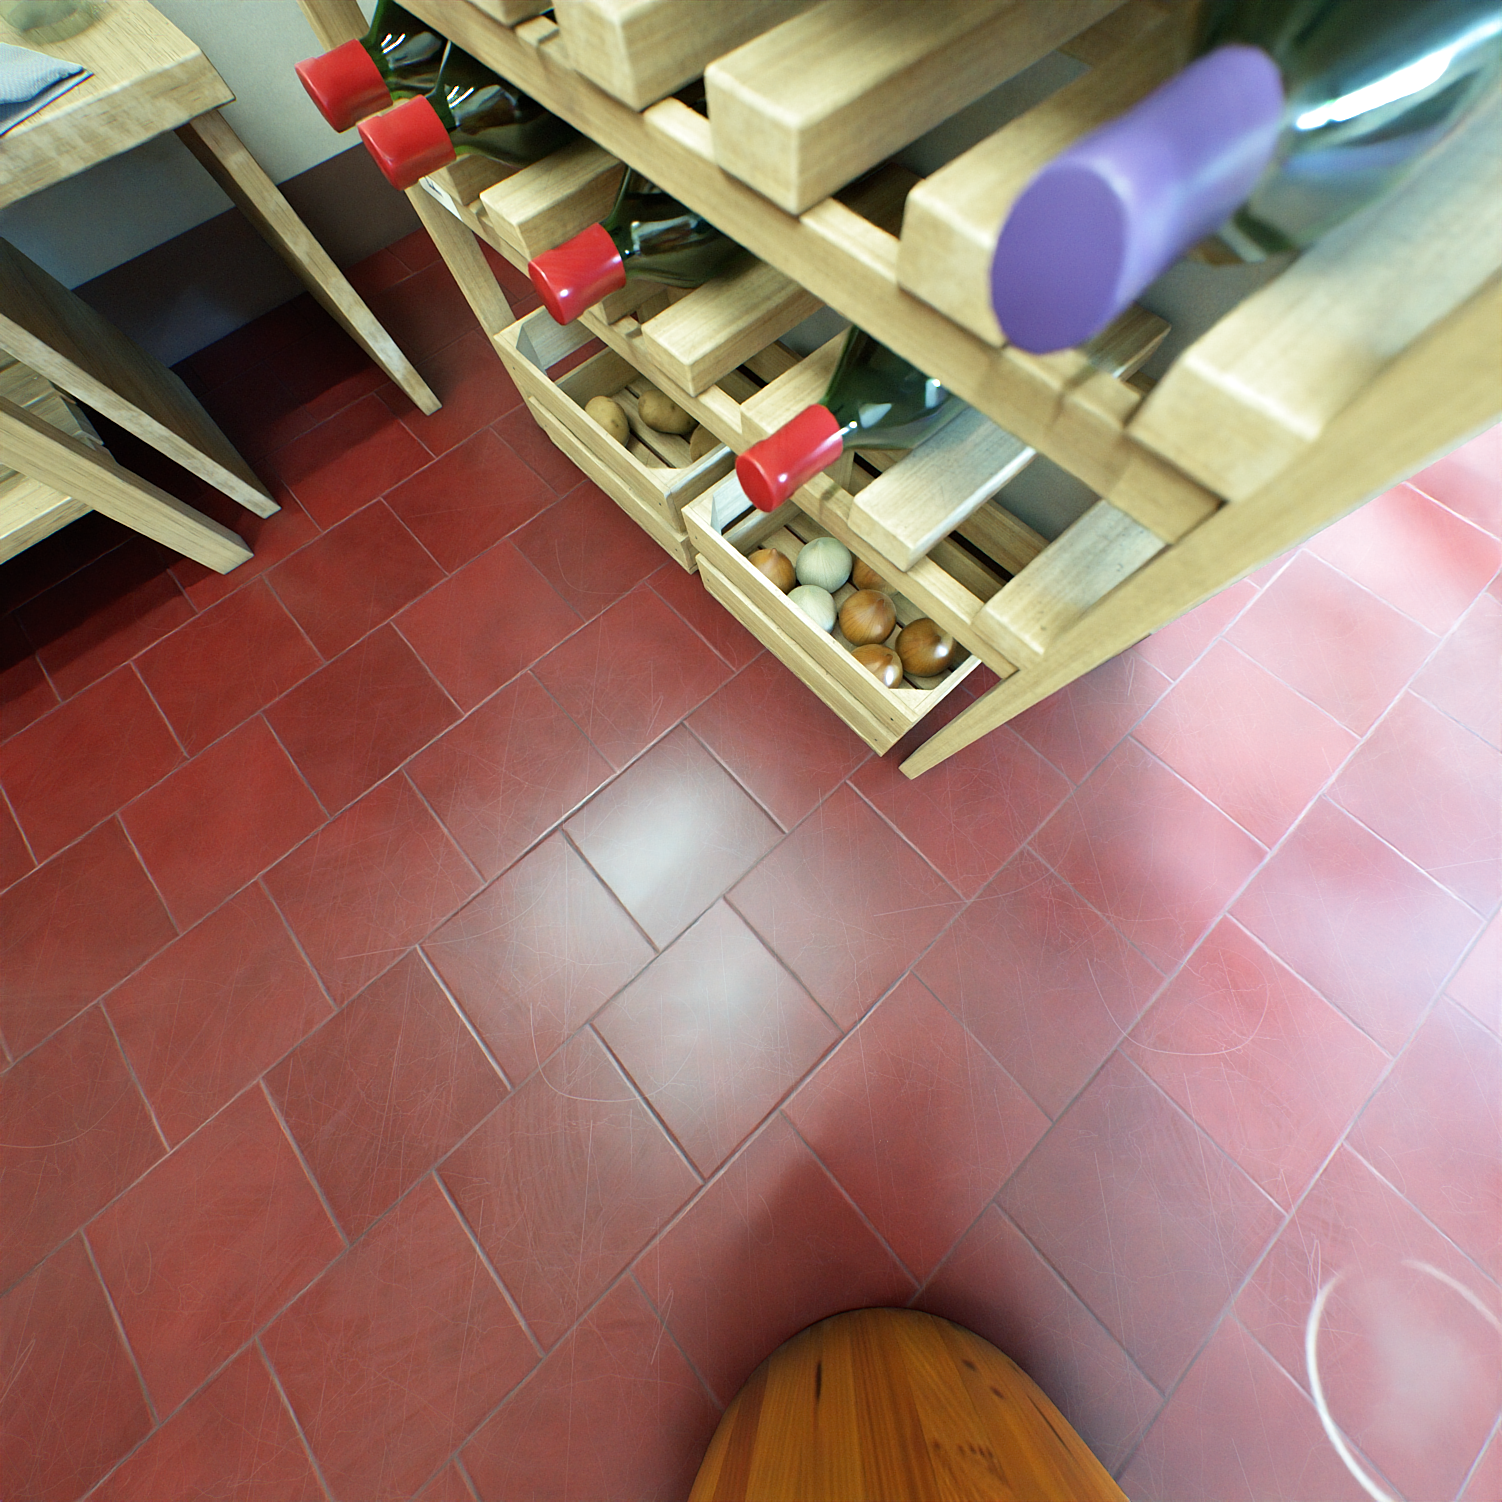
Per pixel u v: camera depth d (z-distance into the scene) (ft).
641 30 0.617
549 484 2.275
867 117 0.572
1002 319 0.362
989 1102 1.544
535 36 0.740
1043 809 1.795
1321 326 0.421
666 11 0.620
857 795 1.828
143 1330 1.441
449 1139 1.555
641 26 0.615
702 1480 1.168
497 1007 1.659
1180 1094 1.536
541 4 0.748
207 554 2.083
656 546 2.163
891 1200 1.480
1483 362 0.312
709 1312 1.418
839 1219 1.470
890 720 1.514
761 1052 1.600
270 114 2.236
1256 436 0.419
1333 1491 1.281
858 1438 1.014
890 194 1.143
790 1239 1.460
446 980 1.687
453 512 2.245
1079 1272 1.420
